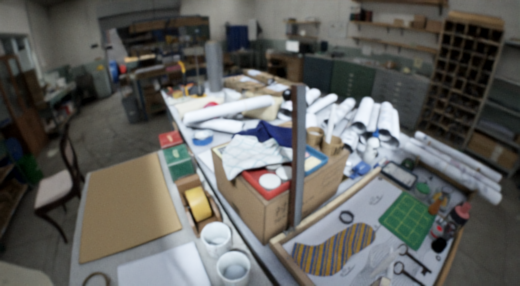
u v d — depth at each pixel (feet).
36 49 8.716
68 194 3.497
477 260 2.645
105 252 1.440
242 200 1.750
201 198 1.705
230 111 3.675
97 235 1.590
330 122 1.819
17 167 4.481
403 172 2.469
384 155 2.933
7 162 4.869
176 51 16.330
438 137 7.439
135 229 1.727
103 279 1.225
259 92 5.178
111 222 1.764
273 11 18.135
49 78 10.221
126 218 1.838
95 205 1.947
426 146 2.538
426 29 7.057
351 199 2.124
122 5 13.250
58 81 10.318
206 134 3.557
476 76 5.940
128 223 1.783
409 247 1.452
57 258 3.162
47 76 10.065
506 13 3.750
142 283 1.248
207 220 1.851
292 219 1.509
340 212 1.922
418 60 8.584
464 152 6.787
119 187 2.259
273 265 1.542
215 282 1.350
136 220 1.829
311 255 1.556
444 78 6.742
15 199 4.034
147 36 22.366
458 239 1.309
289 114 4.399
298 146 1.210
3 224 3.147
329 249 1.589
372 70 9.731
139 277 1.291
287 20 15.924
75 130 9.851
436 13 6.637
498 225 3.188
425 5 6.957
